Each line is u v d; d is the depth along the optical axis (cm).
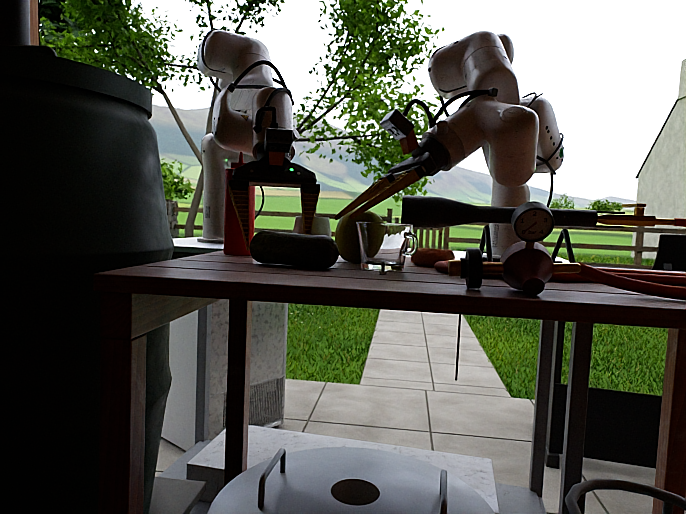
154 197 87.4
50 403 72.2
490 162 86.0
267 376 234.5
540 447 153.4
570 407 111.5
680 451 100.0
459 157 83.9
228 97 98.1
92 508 79.4
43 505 73.8
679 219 91.6
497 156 82.7
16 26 112.0
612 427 212.1
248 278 62.6
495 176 86.7
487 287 64.1
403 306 57.3
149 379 86.7
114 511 64.2
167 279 60.3
